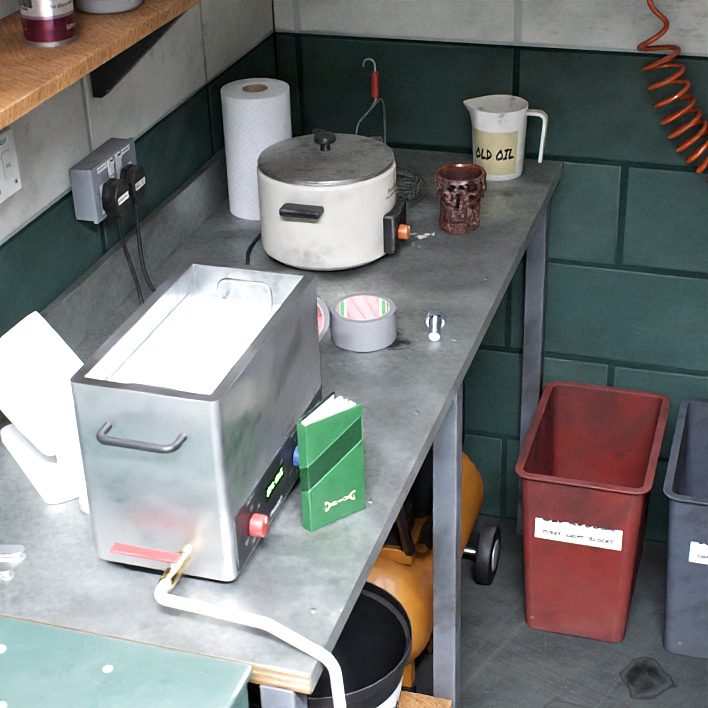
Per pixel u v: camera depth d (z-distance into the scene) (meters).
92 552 1.639
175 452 1.492
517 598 2.937
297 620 1.517
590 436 2.972
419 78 2.741
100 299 2.151
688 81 2.542
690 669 2.727
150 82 2.271
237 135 2.438
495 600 2.933
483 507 3.194
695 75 2.572
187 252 2.392
